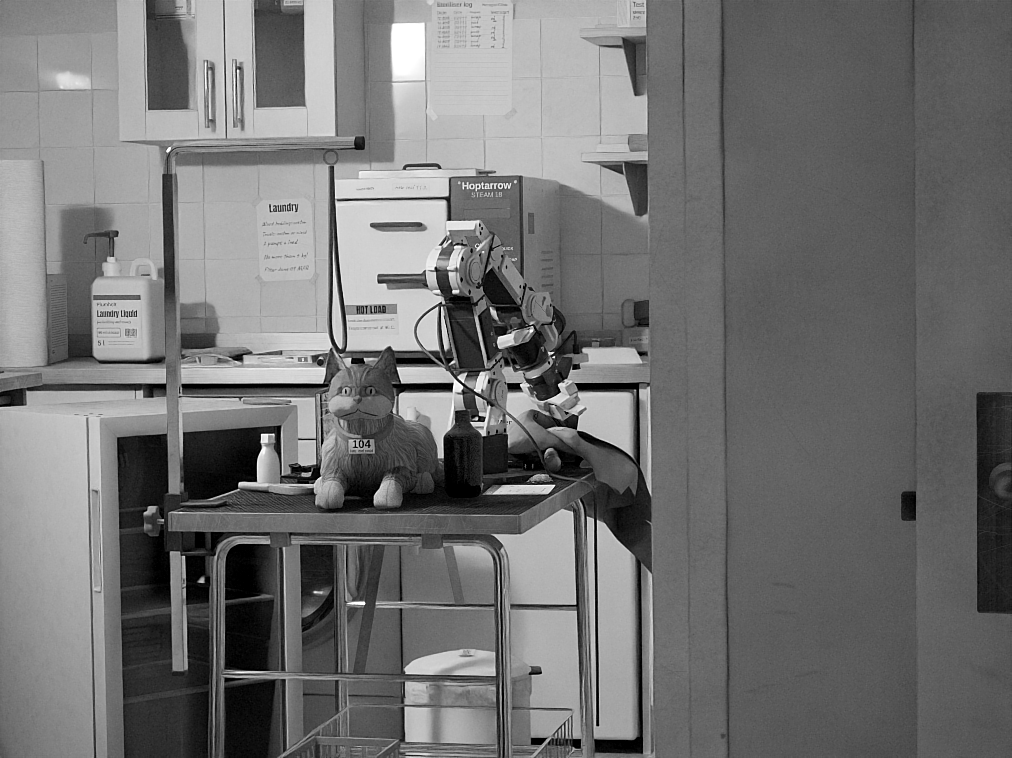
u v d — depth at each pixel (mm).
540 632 5682
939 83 1658
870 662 1831
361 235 5778
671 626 1855
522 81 6256
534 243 5869
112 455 4819
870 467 1824
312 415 5827
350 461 3846
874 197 1812
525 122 6261
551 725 5689
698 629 1843
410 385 5933
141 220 6470
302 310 6400
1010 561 1660
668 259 1840
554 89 6242
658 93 1835
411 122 6317
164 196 3829
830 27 1811
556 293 6162
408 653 5745
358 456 3834
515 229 5707
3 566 5097
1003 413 1655
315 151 6370
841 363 1823
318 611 5822
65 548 4912
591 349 5739
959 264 1661
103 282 6067
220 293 6440
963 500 1669
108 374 5853
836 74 1812
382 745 4149
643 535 4505
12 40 6511
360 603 4560
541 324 4413
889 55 1804
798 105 1819
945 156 1660
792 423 1833
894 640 1827
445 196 5738
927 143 1662
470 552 5703
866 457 1824
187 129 6119
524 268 5749
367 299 5783
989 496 1660
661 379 1846
